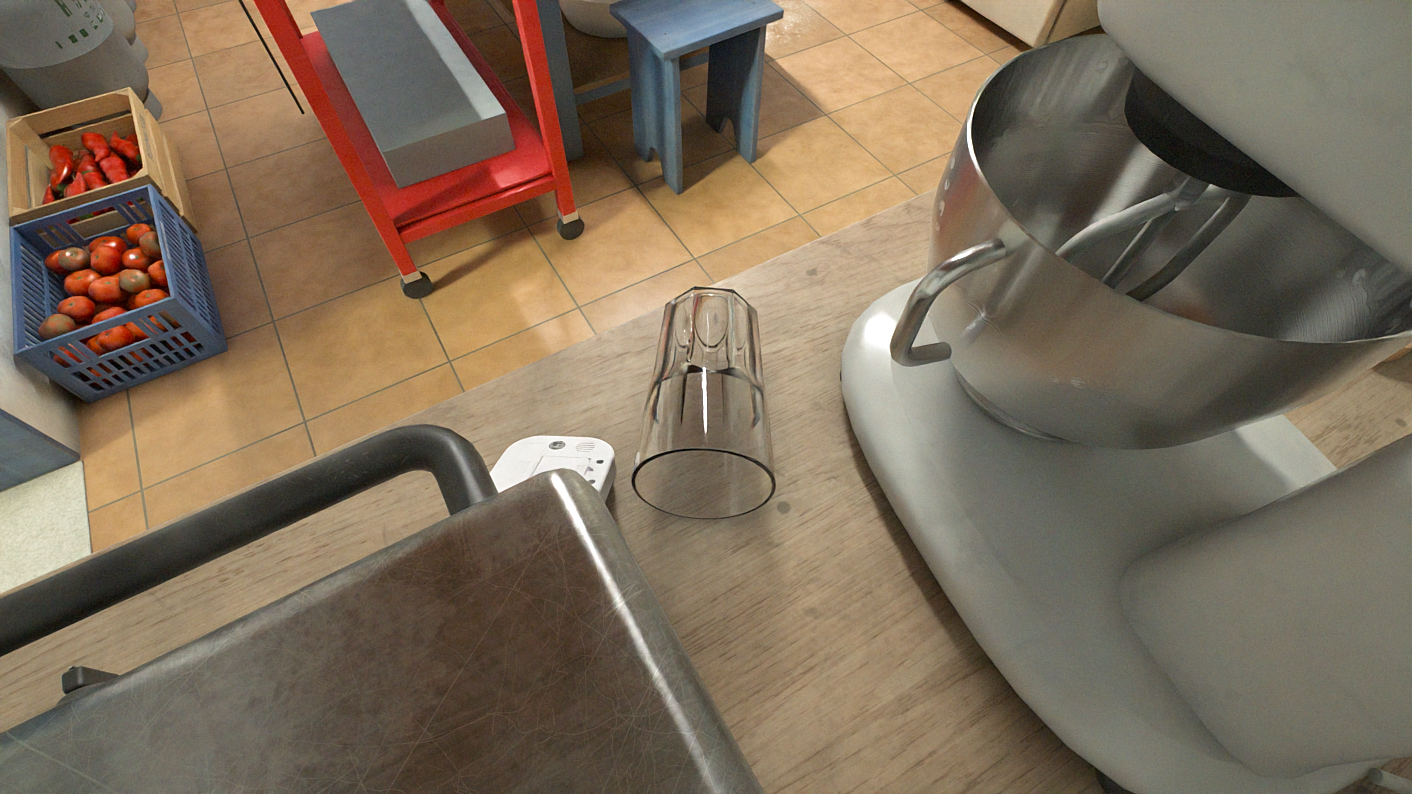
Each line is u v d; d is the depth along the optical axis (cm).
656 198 180.8
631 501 40.0
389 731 21.8
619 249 170.4
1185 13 21.2
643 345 46.3
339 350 153.2
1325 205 19.7
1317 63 18.3
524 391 44.3
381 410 144.4
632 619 23.9
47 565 125.6
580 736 21.7
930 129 196.6
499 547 25.2
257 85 209.8
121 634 35.9
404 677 22.7
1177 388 25.5
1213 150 23.5
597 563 24.9
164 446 139.8
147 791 20.9
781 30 226.0
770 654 35.2
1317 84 18.5
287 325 157.3
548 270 166.6
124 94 175.8
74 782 21.1
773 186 183.3
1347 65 17.7
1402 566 21.1
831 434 42.4
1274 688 26.6
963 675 34.6
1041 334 27.1
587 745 21.6
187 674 22.8
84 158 173.7
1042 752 32.7
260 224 175.8
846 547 38.4
